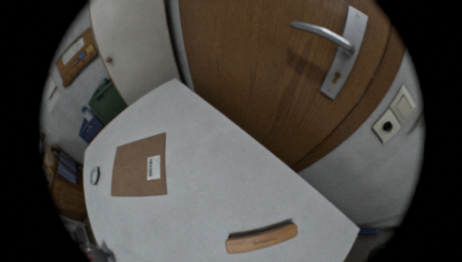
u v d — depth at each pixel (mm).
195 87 795
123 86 471
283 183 257
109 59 271
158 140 329
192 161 295
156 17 332
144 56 472
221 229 191
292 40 188
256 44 267
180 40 575
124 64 392
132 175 246
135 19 242
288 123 368
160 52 540
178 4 313
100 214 117
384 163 99
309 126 303
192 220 200
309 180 466
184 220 198
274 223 195
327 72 173
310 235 155
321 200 212
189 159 298
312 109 265
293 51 207
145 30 350
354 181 230
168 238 158
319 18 99
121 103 578
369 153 157
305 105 277
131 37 313
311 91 238
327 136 278
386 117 79
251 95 429
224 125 372
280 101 342
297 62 219
